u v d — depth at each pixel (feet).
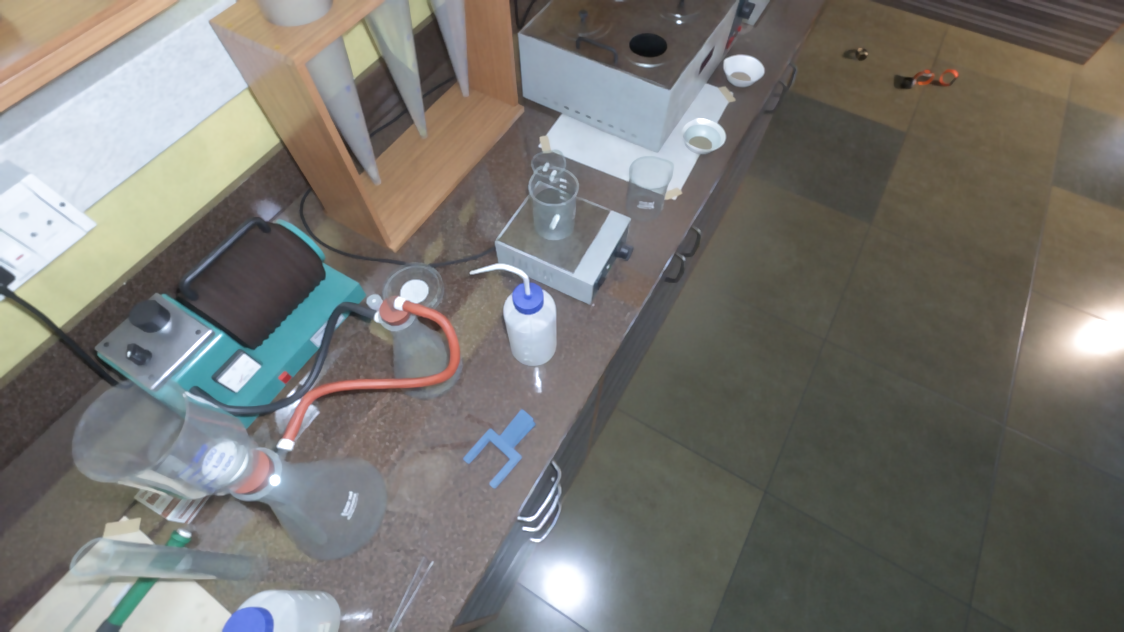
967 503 5.217
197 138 2.648
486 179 3.356
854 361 5.948
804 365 5.924
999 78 8.267
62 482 2.456
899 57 8.509
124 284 2.598
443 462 2.502
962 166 7.373
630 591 4.843
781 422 5.608
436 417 2.608
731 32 3.703
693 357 5.969
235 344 2.337
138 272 2.632
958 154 7.483
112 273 2.587
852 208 7.009
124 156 2.157
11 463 2.497
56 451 2.525
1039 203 7.055
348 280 2.798
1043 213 6.973
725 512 5.173
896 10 9.116
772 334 6.110
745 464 5.396
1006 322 6.190
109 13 1.584
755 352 6.000
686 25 3.287
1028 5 8.203
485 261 3.054
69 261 2.396
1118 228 6.856
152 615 2.197
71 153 1.993
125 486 2.447
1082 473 5.358
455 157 3.385
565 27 3.258
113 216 2.471
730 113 3.650
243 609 1.744
